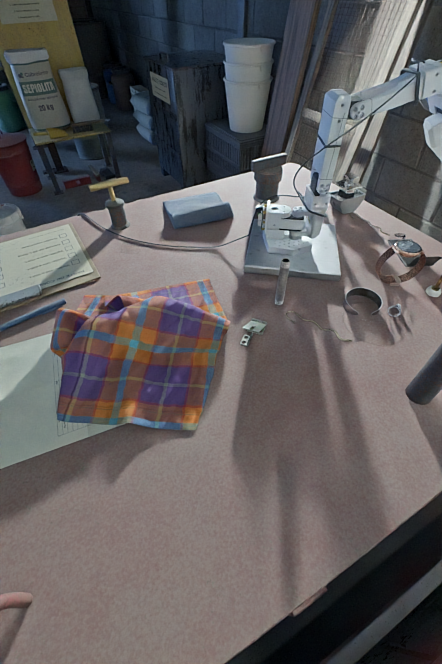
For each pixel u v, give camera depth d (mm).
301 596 301
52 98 2547
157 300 511
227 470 379
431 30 1348
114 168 2936
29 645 281
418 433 405
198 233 727
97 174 2946
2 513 352
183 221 735
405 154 1644
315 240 671
